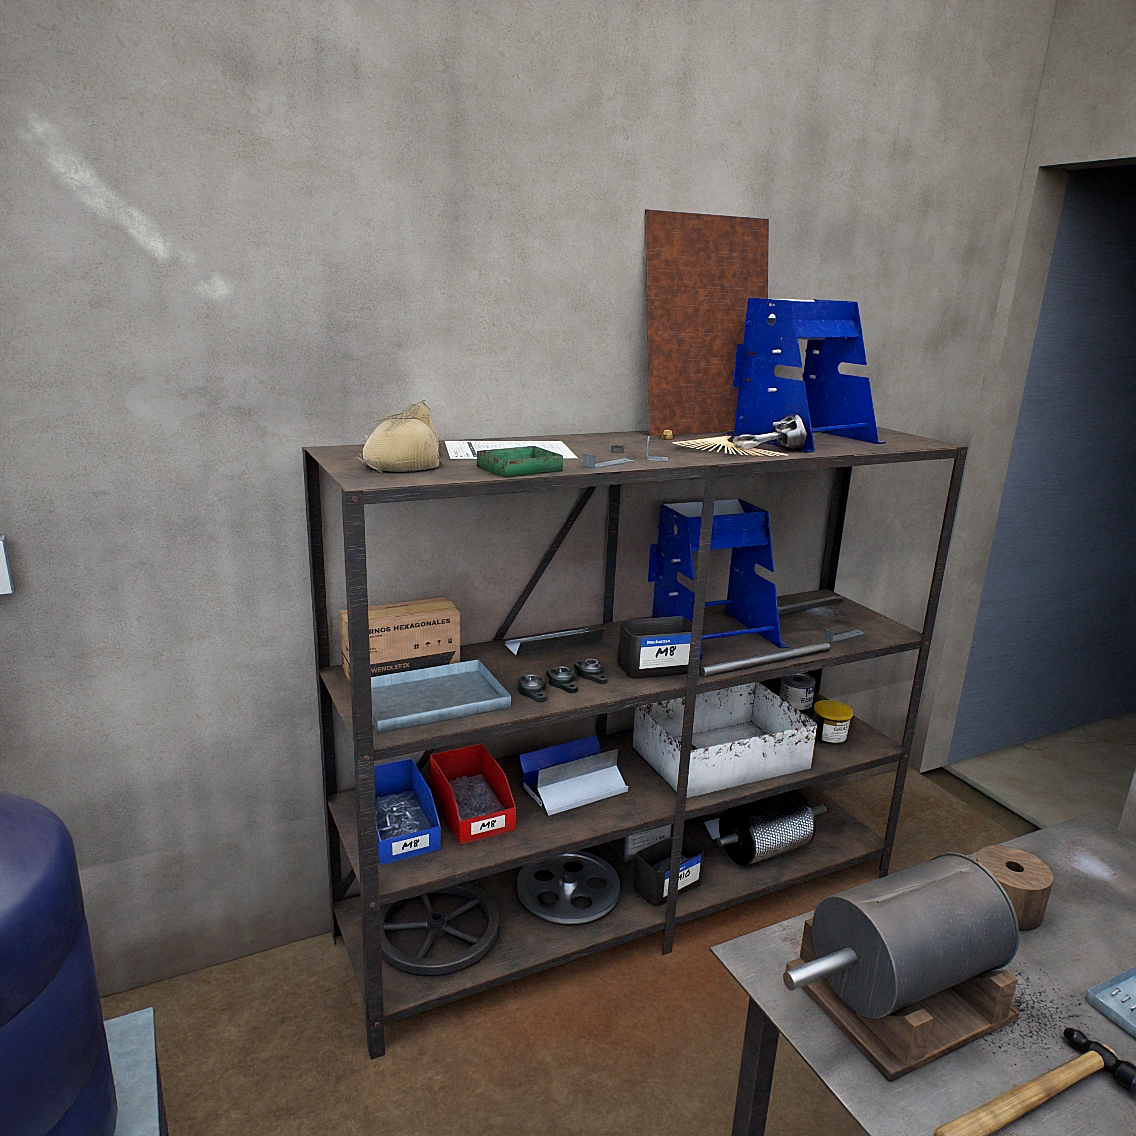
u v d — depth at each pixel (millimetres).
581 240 2208
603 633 2510
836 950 1282
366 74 1878
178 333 1871
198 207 1816
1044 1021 1306
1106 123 2555
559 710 2059
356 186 1937
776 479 2737
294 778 2316
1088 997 1342
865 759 2639
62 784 2054
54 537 1886
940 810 3226
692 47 2182
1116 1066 1205
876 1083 1193
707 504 2056
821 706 2747
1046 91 2704
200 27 1724
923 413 2933
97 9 1646
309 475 2064
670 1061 2151
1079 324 3066
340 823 2236
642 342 2376
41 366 1780
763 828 2631
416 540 2260
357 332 2034
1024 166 2794
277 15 1774
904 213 2637
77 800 2081
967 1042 1257
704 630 2561
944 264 2770
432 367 2139
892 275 2690
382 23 1862
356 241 1972
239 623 2122
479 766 2414
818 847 2790
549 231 2164
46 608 1922
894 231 2641
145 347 1851
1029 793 3352
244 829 2297
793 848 2712
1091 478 3371
